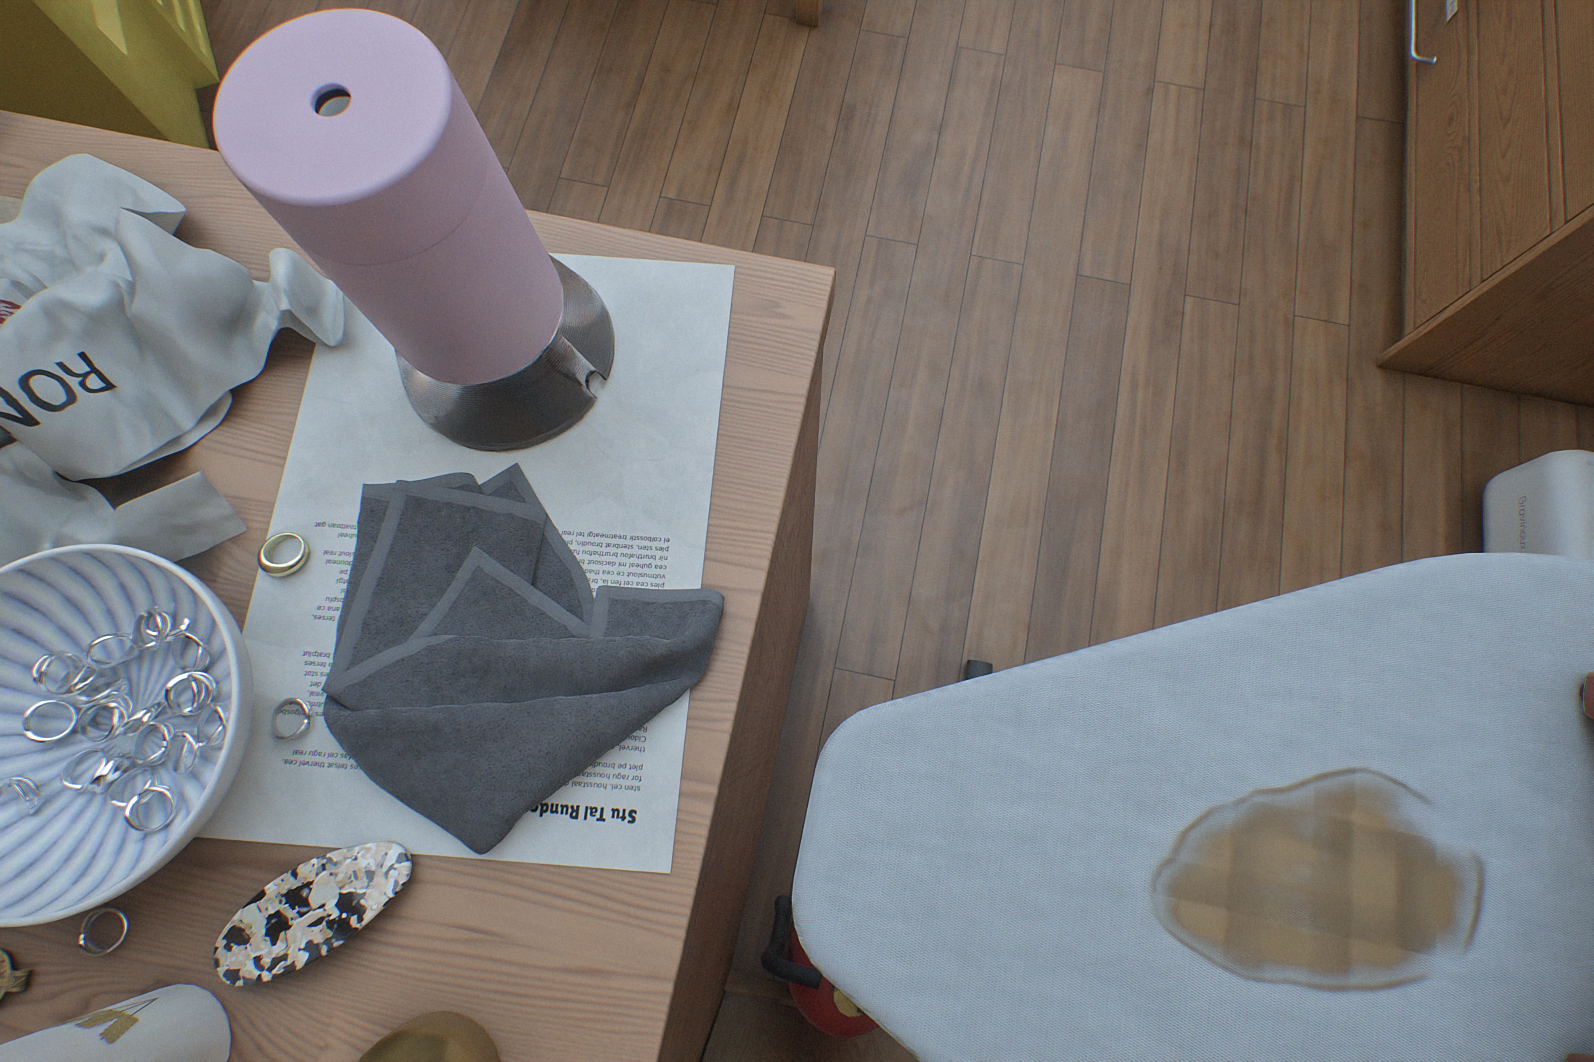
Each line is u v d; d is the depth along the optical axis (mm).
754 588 444
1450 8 1409
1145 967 368
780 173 1517
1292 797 388
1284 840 382
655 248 500
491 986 392
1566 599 414
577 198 1501
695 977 511
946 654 1282
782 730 1250
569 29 1604
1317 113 1559
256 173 288
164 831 390
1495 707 400
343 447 464
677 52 1590
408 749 396
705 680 431
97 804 401
